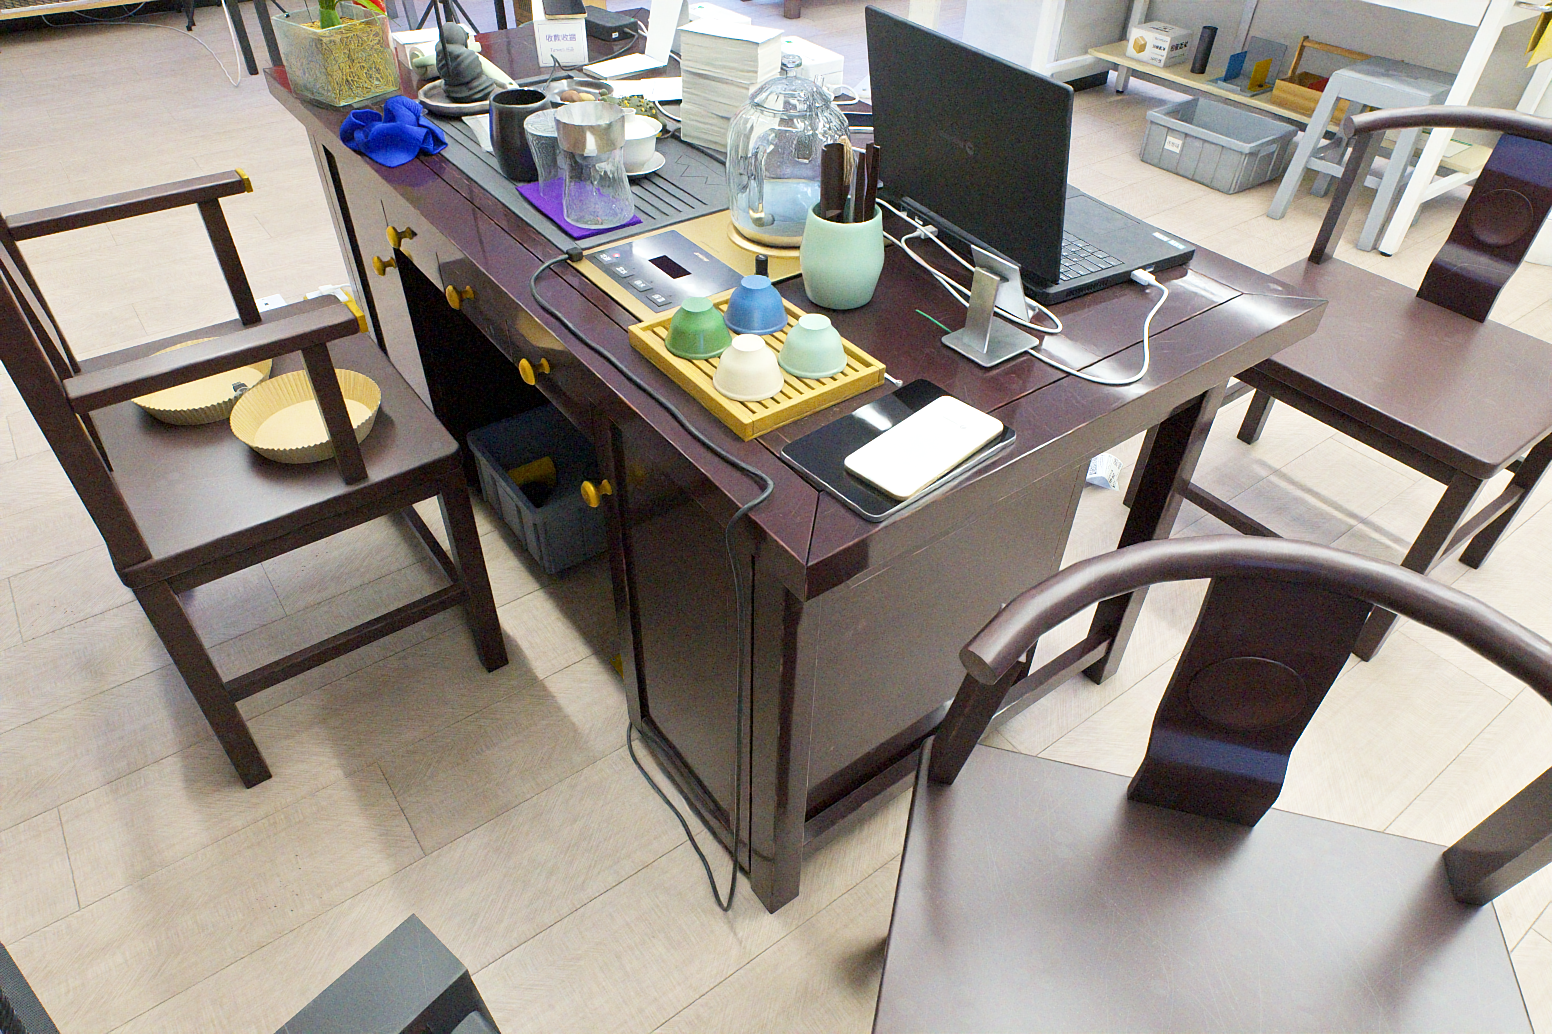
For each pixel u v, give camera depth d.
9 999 0.174
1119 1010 0.827
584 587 1.814
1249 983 0.846
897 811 1.468
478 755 1.531
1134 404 1.012
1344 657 0.818
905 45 1.167
